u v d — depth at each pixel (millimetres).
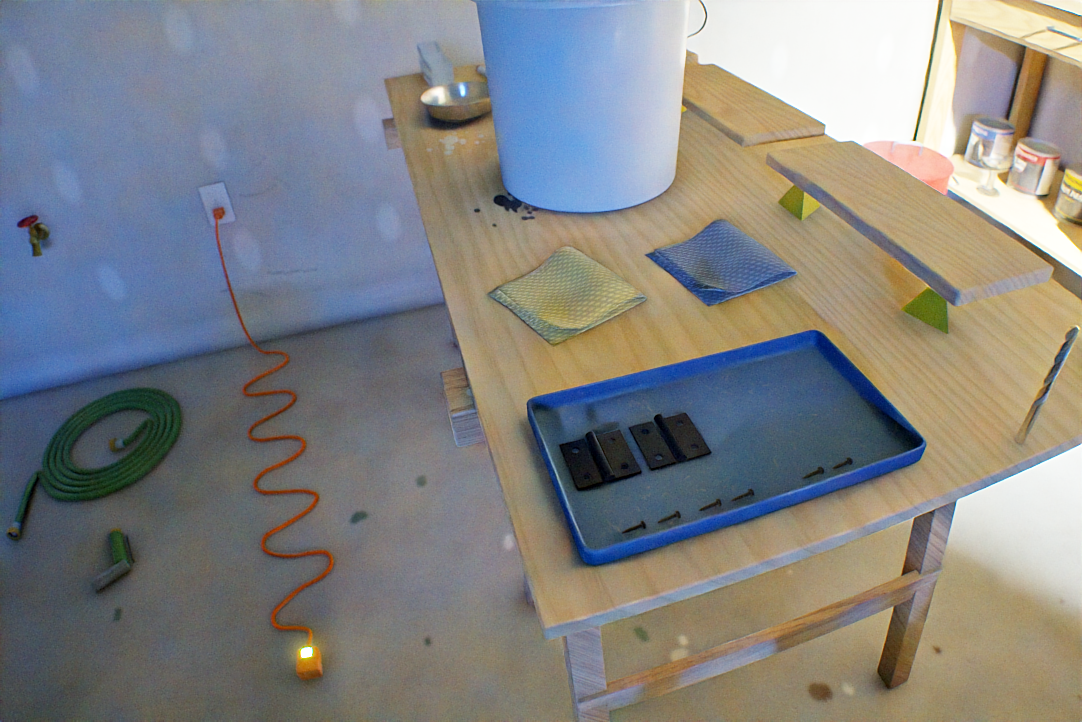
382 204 1841
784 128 925
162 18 1414
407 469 1537
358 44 1579
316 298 1954
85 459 1616
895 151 1948
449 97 1299
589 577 461
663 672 844
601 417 583
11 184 1512
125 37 1411
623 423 576
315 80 1601
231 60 1516
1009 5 1619
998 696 983
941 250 641
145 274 1762
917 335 643
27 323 1734
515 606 1238
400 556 1345
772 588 1221
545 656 1152
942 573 1197
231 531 1415
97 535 1413
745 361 626
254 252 1818
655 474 528
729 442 548
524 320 708
